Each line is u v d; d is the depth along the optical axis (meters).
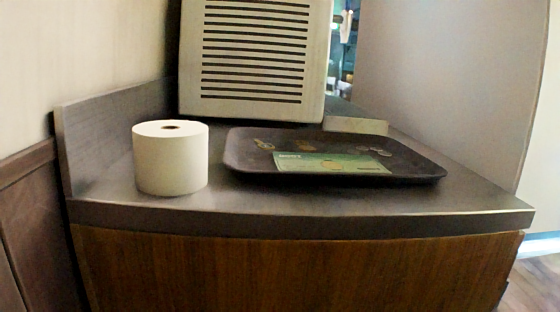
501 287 0.355
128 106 0.397
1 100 0.176
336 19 0.684
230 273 0.299
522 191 0.478
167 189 0.290
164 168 0.283
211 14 0.562
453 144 0.686
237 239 0.289
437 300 0.341
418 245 0.311
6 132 0.185
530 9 0.426
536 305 1.196
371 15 1.295
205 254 0.291
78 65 0.285
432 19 0.783
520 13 0.453
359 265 0.310
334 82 5.341
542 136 0.450
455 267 0.327
